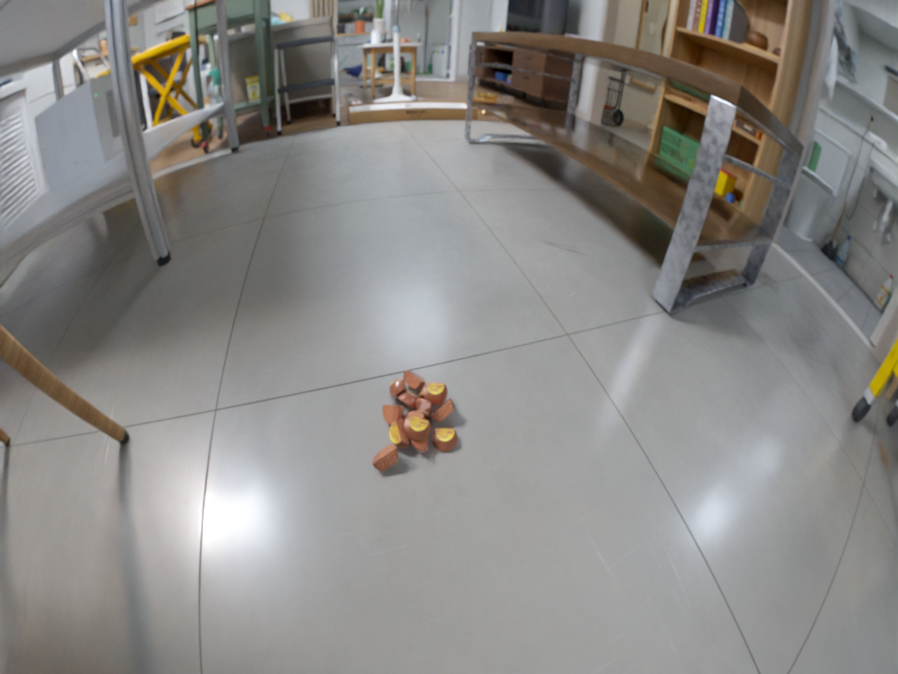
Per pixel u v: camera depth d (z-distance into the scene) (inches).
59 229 17.54
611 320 24.52
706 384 20.48
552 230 34.22
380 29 123.73
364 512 13.90
